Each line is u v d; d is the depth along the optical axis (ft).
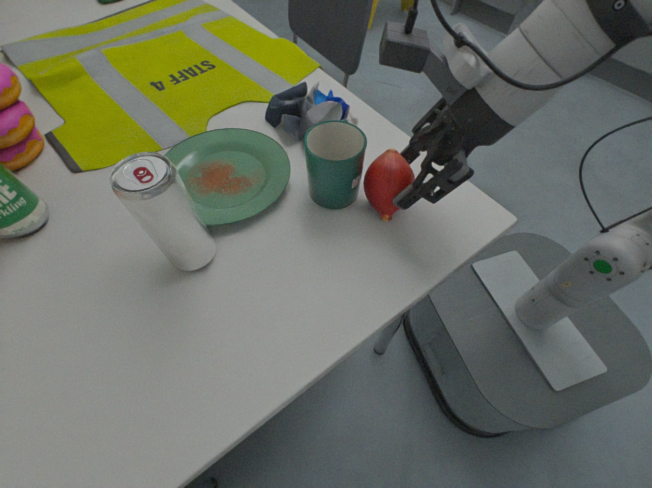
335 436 3.072
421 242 1.428
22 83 2.022
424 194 1.192
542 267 3.010
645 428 3.174
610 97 6.275
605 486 2.914
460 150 1.140
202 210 1.438
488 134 1.085
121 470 0.958
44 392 1.069
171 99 1.958
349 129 1.402
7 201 1.256
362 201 1.553
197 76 2.102
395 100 6.103
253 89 2.034
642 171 5.158
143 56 2.217
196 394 1.073
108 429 1.014
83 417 1.031
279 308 1.244
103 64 2.103
